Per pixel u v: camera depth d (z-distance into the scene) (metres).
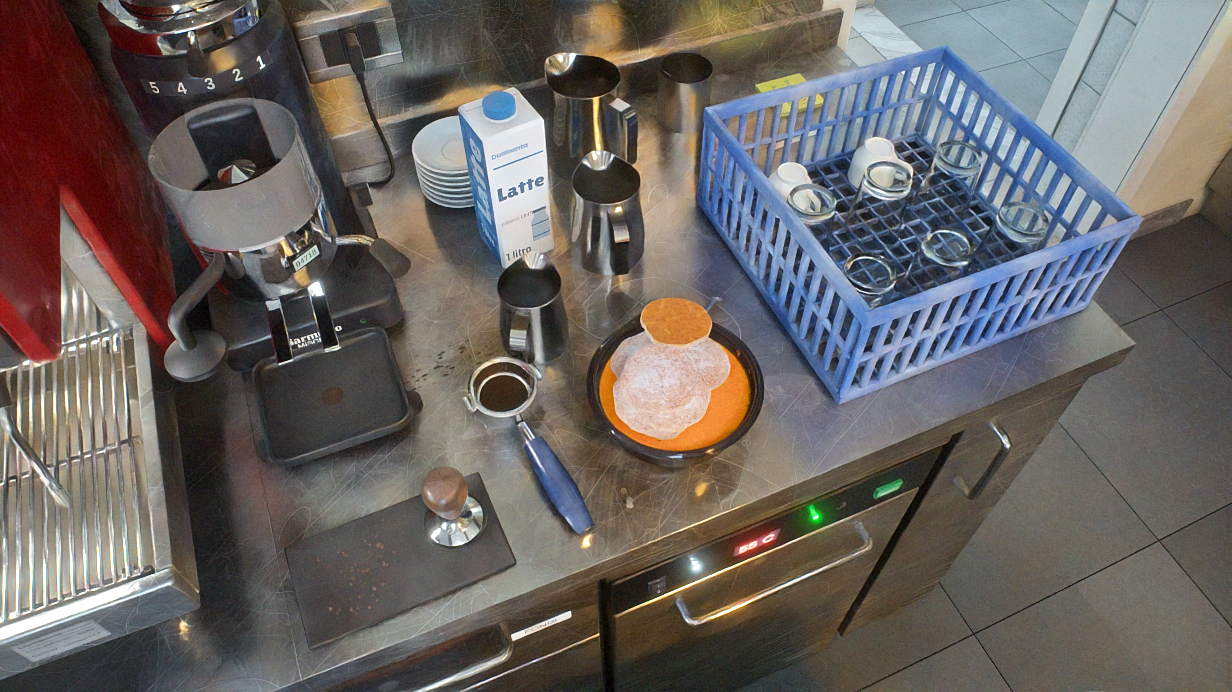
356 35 1.027
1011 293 0.902
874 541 1.214
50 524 0.748
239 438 0.899
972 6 3.133
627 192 1.042
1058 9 3.130
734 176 1.110
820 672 1.648
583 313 1.007
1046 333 0.991
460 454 0.889
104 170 0.793
